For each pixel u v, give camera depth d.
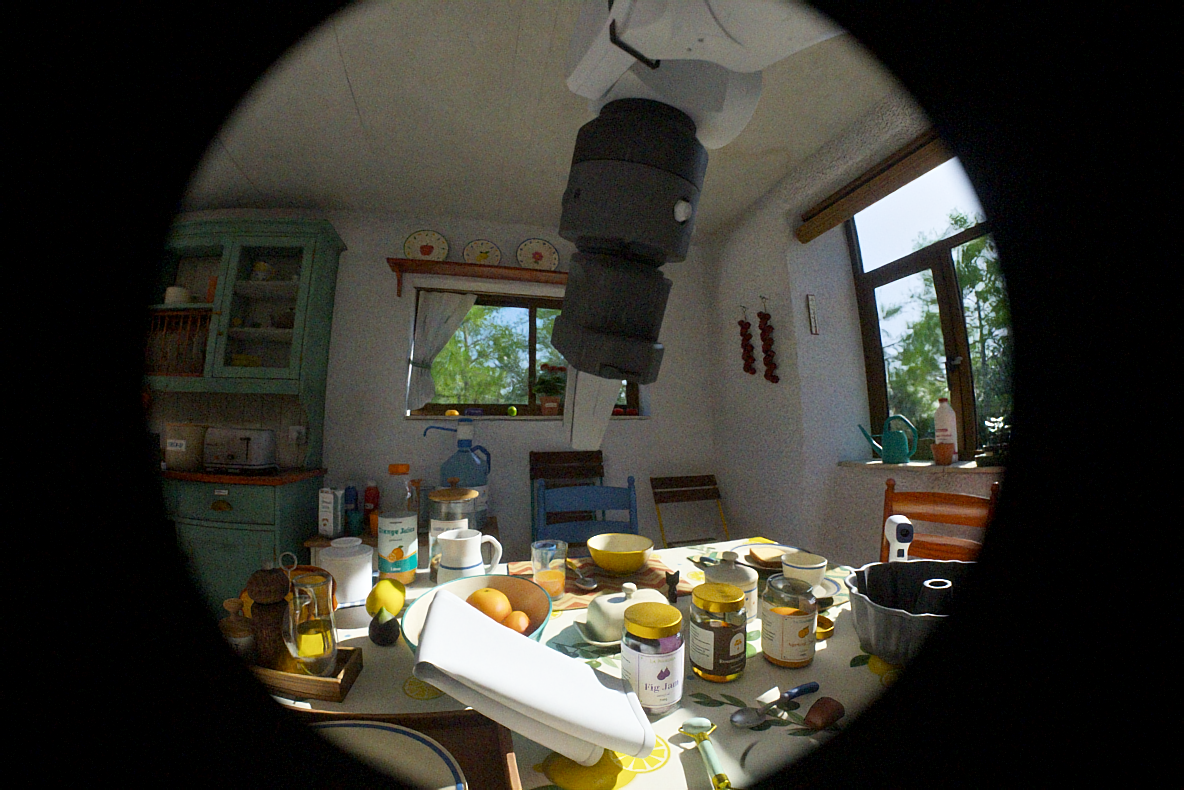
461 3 0.976
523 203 2.088
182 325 1.683
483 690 0.277
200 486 1.315
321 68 1.126
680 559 0.929
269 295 1.826
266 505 1.378
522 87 1.314
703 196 2.019
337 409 1.923
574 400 0.263
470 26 1.062
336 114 1.359
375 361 2.001
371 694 0.401
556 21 1.061
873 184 1.378
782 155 1.660
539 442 2.156
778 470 1.852
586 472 2.141
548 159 1.733
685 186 0.216
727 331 2.300
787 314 1.820
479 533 0.718
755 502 2.006
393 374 2.016
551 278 2.217
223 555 1.302
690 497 2.167
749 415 2.086
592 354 0.216
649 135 0.202
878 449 1.591
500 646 0.341
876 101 1.256
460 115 1.443
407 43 1.098
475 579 0.624
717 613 0.599
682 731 0.345
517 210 2.143
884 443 1.535
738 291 2.200
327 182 1.795
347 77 1.194
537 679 0.318
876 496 1.541
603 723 0.299
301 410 1.855
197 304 1.558
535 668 0.336
